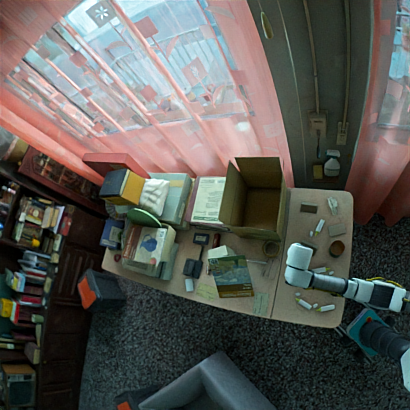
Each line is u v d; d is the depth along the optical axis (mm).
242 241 1393
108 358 2243
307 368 1487
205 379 1165
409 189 1091
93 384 2171
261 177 1328
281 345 1661
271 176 1286
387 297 584
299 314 1098
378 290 610
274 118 958
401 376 1074
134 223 1494
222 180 1432
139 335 2213
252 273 1294
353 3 474
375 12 375
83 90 966
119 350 2231
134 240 1395
